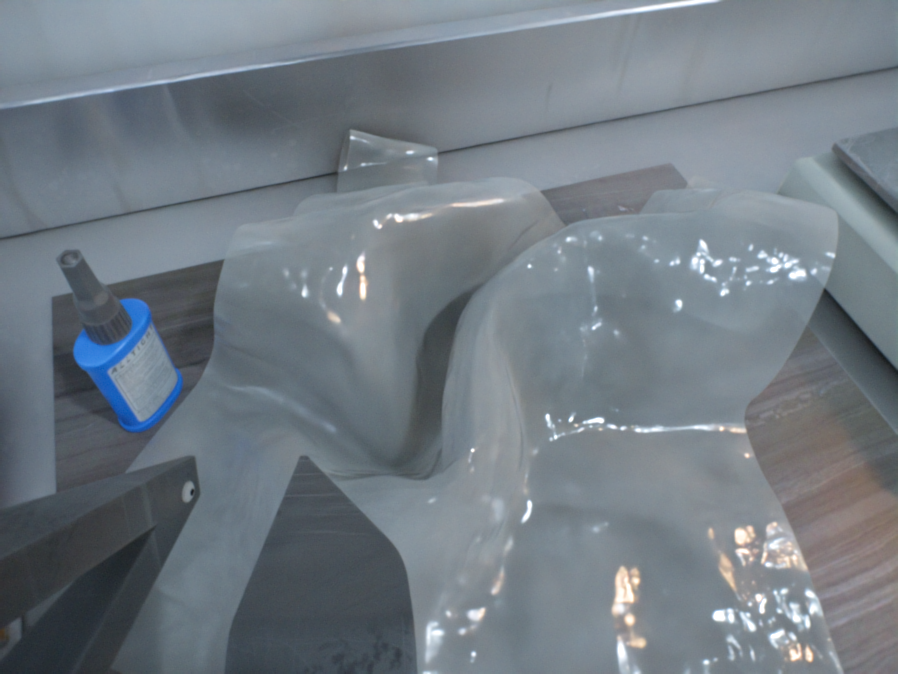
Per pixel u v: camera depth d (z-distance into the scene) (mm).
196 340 364
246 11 381
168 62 388
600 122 506
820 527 318
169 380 329
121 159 389
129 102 364
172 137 389
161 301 378
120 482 119
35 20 346
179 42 382
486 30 409
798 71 536
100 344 282
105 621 109
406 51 399
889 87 559
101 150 380
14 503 307
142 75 362
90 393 340
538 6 445
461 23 411
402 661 66
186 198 427
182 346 361
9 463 318
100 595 113
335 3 396
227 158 414
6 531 94
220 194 434
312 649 66
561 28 425
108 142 378
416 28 405
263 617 70
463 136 467
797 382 368
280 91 391
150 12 363
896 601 298
